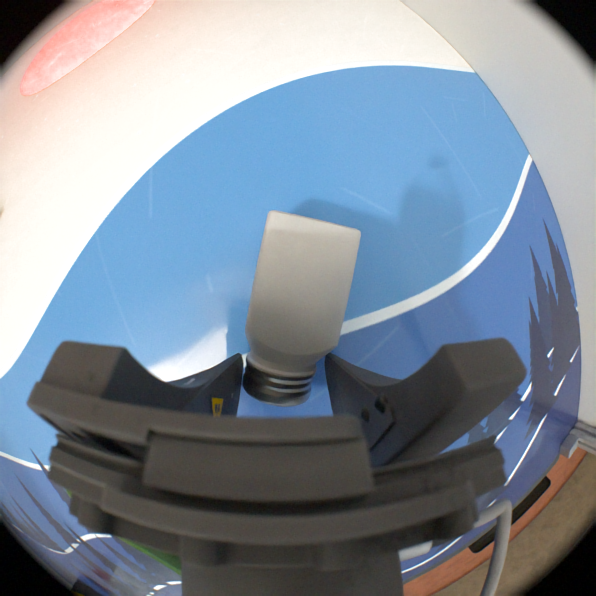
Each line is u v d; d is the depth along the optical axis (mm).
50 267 146
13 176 133
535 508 1219
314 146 167
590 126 92
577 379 214
